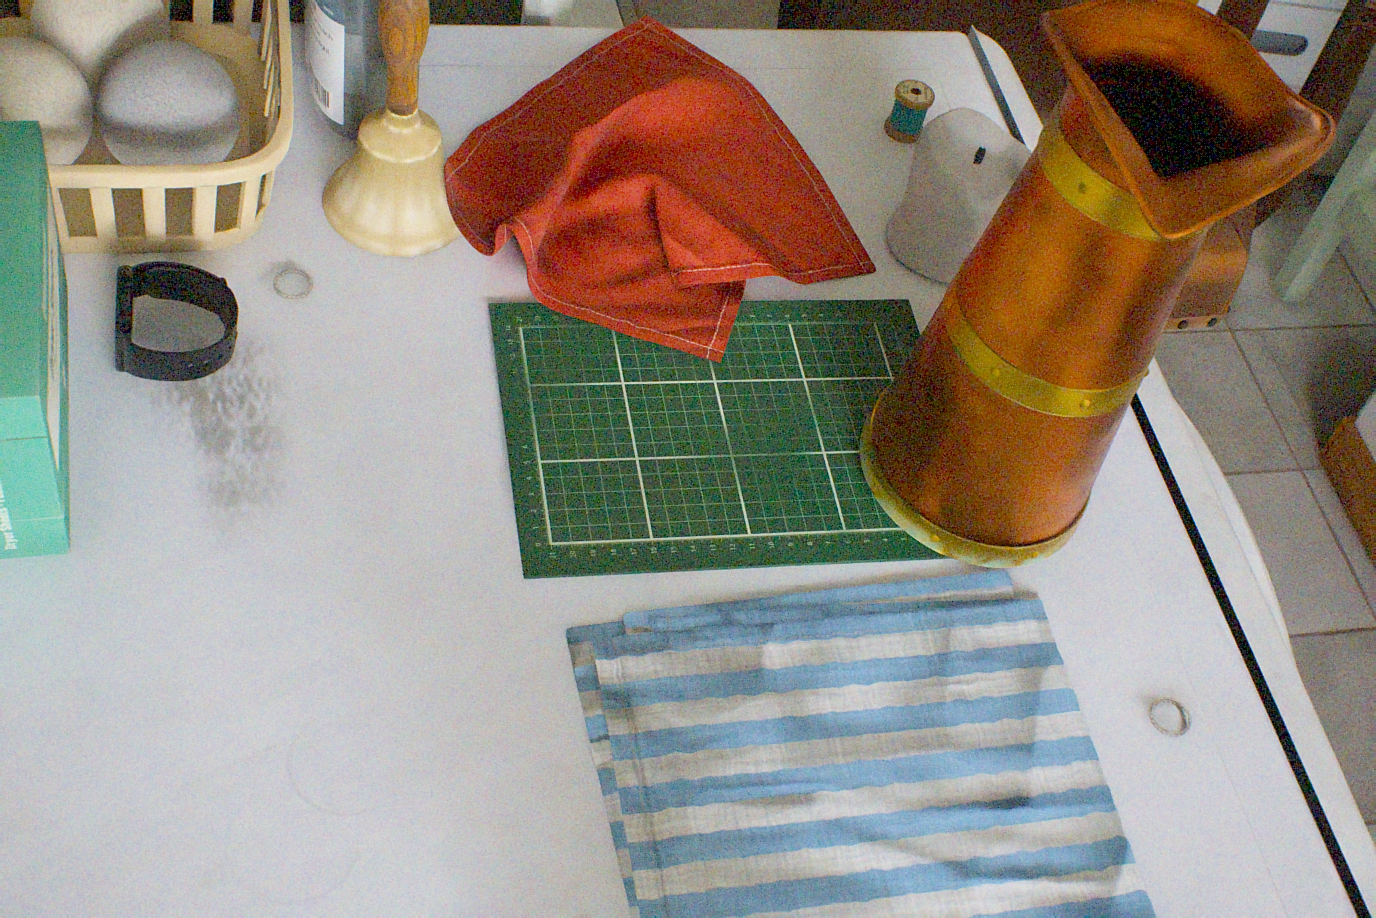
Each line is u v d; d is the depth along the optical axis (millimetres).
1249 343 2444
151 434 830
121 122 881
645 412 888
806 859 742
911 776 777
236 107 911
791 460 884
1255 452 2310
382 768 740
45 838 695
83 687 740
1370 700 2080
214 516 806
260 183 884
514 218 913
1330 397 2402
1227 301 1731
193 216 883
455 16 1140
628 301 934
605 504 846
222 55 1005
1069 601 861
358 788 732
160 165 845
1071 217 726
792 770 768
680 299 941
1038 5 1872
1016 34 1824
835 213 1011
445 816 731
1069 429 798
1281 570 2187
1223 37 744
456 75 1033
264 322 886
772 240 987
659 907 719
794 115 1064
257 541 802
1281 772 819
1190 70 747
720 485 866
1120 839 774
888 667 812
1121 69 751
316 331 888
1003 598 852
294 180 954
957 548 855
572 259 950
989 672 820
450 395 877
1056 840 769
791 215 1003
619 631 803
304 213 940
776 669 801
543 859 726
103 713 734
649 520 844
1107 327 754
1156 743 816
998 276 768
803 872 738
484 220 955
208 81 891
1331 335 2484
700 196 998
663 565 829
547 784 748
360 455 843
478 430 865
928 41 1137
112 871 692
